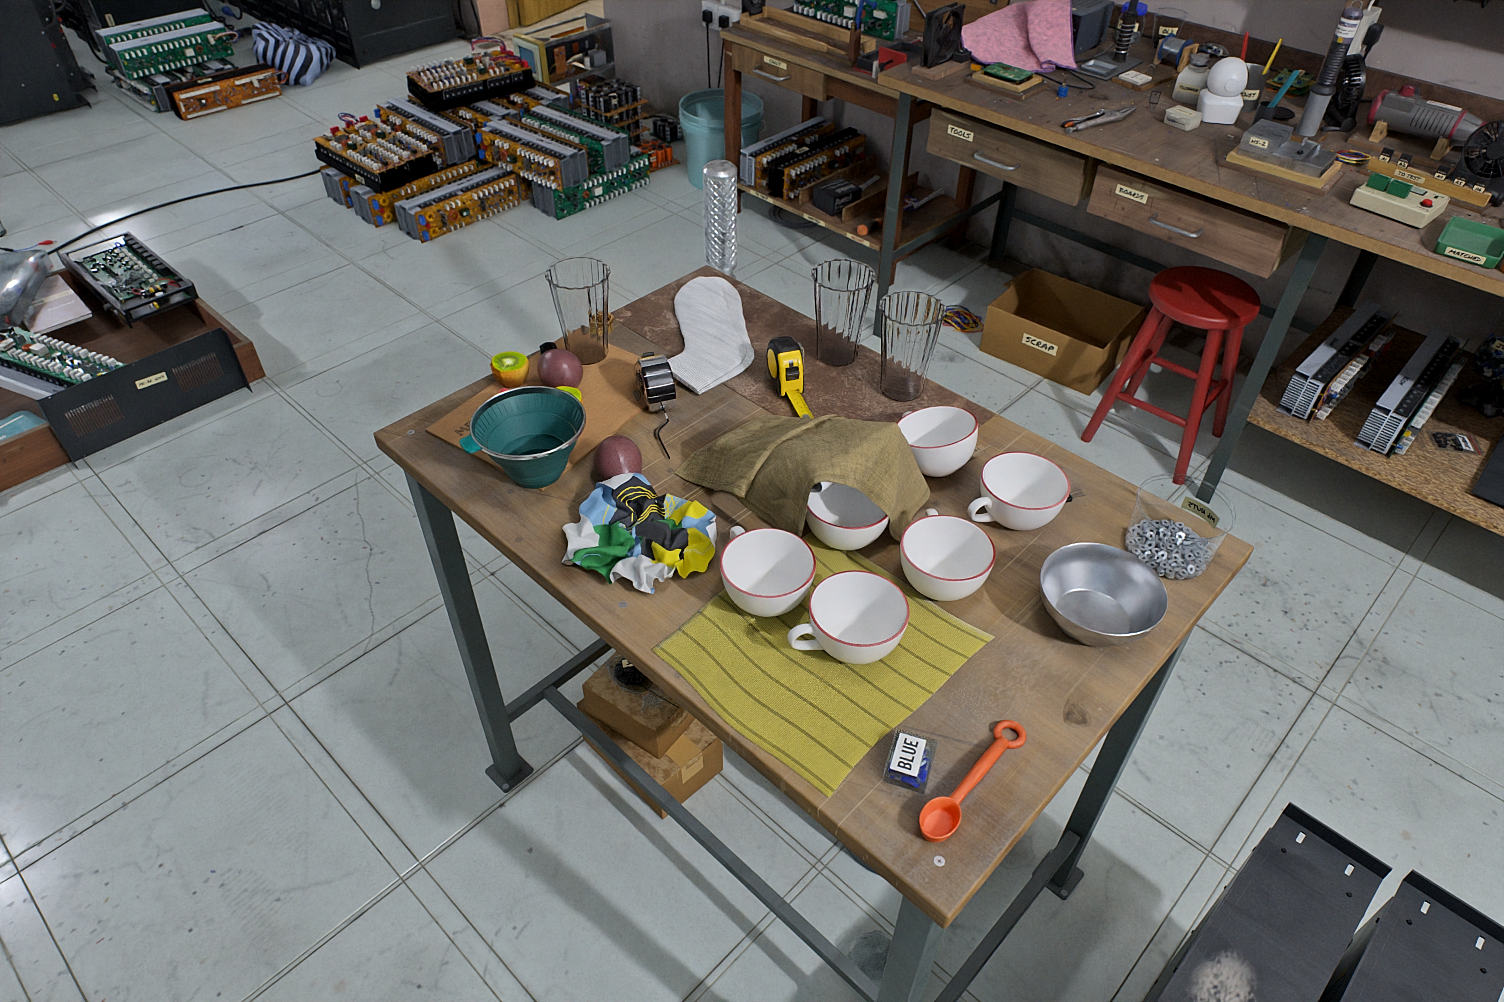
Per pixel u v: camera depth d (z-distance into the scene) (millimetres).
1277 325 2129
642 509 1189
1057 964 1643
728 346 1448
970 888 870
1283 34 2470
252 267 3254
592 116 3850
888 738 981
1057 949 1661
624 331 1504
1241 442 2654
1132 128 2223
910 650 1060
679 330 1506
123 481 2483
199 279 3195
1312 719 2006
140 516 2392
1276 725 1994
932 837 885
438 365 2865
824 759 961
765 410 1366
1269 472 2565
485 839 1793
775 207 3590
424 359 2886
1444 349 2283
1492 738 1978
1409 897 1238
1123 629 1085
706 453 1251
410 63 4628
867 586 1069
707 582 1130
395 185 3418
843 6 3136
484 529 1195
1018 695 1021
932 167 3408
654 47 4082
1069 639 1076
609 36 4136
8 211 3515
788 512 1110
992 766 959
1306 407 2244
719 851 1600
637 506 1203
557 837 1797
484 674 1662
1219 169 2072
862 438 1100
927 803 909
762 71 3109
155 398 2607
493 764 1901
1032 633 1081
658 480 1257
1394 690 2062
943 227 2996
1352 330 2331
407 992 1598
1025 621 1094
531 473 1194
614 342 1482
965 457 1219
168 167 3790
